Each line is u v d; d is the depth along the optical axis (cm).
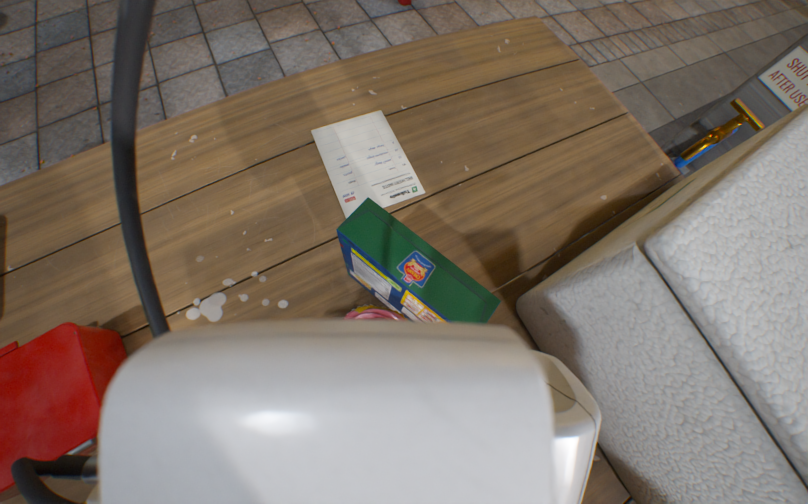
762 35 228.4
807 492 13.8
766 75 47.8
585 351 26.7
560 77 51.9
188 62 144.3
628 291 19.6
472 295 22.9
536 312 31.6
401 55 49.3
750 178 18.5
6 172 113.4
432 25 171.3
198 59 145.5
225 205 37.0
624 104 166.0
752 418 15.1
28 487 8.7
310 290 34.6
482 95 47.8
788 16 254.0
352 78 46.3
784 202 18.1
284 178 39.1
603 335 23.7
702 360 16.4
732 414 15.8
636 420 24.0
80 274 32.0
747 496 16.8
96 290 31.6
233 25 156.7
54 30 145.1
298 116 42.7
